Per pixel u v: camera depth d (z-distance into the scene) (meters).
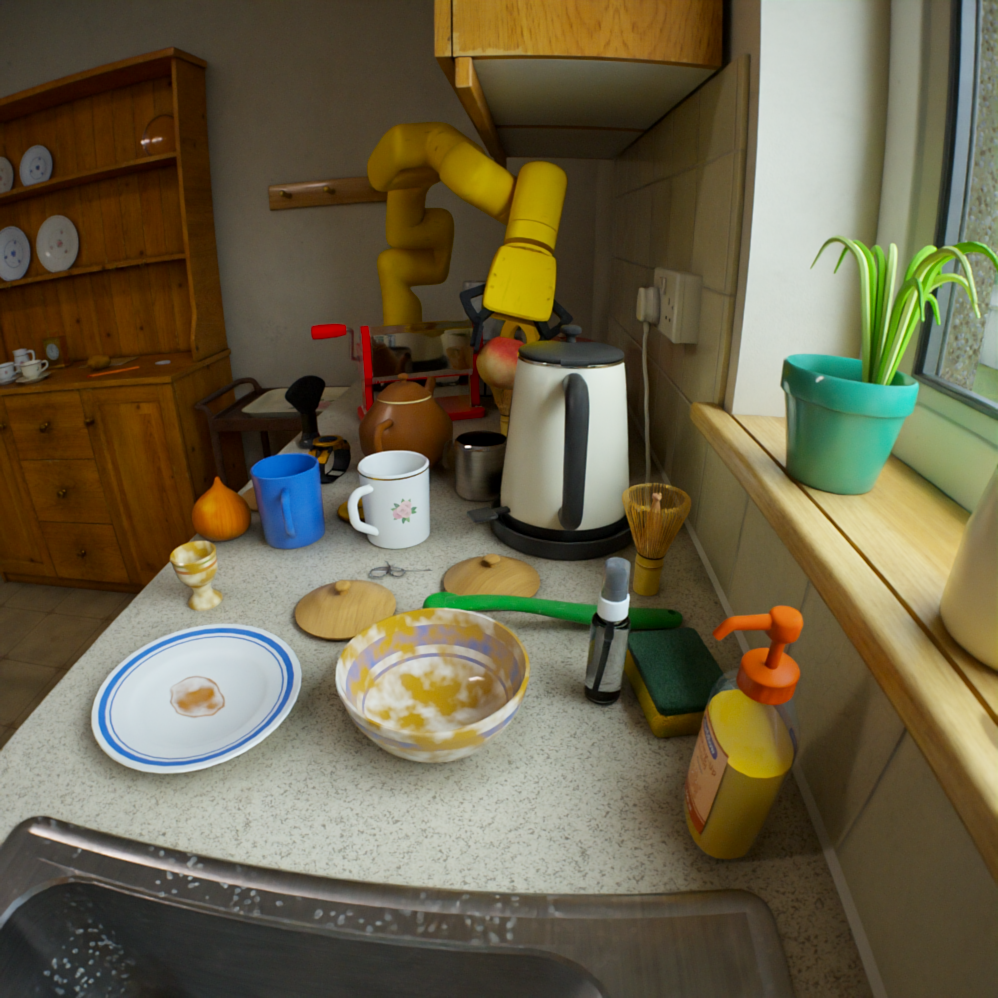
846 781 0.324
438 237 1.287
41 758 0.386
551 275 0.830
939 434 0.431
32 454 1.913
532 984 0.299
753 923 0.289
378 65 1.692
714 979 0.262
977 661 0.242
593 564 0.664
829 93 0.453
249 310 2.092
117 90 1.689
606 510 0.668
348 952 0.298
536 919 0.303
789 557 0.441
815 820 0.350
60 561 2.122
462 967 0.296
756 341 0.570
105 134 1.762
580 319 2.048
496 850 0.349
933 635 0.264
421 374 1.091
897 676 0.248
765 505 0.429
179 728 0.425
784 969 0.260
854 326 0.552
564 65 0.570
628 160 1.158
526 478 0.666
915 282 0.323
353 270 2.014
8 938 0.262
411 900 0.312
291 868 0.331
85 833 0.330
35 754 0.389
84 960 0.313
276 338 2.136
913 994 0.213
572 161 1.809
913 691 0.234
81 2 1.551
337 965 0.306
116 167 1.665
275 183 1.882
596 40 0.523
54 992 0.284
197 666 0.493
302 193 1.882
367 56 1.679
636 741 0.430
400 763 0.414
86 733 0.416
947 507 0.400
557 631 0.556
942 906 0.212
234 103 1.753
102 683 0.471
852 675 0.333
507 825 0.366
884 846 0.271
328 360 2.165
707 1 0.492
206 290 1.936
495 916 0.305
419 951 0.291
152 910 0.304
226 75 1.707
